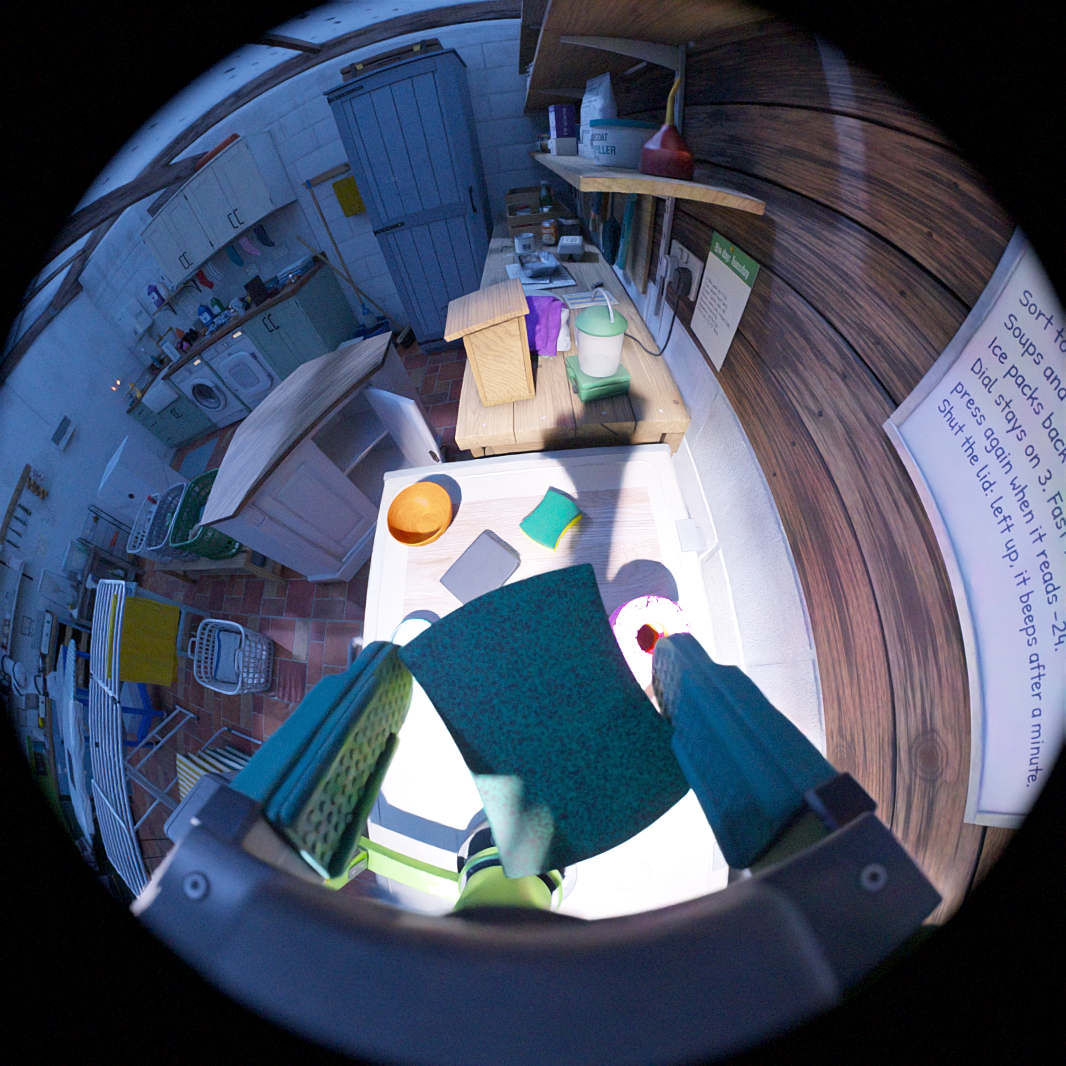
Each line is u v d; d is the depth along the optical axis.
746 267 0.312
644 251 0.621
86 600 0.888
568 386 0.643
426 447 1.168
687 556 0.502
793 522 0.347
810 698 0.290
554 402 0.624
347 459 1.243
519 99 0.810
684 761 0.068
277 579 1.381
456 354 2.135
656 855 0.304
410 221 1.234
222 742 1.050
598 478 0.579
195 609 1.283
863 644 0.218
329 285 1.720
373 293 1.997
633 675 0.087
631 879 0.288
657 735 0.078
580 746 0.077
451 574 0.499
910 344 0.127
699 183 0.230
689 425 0.649
